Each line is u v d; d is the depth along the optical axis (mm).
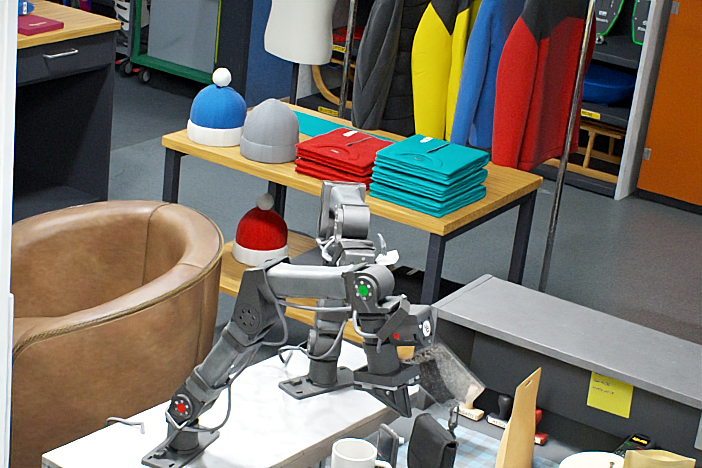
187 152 4876
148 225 4247
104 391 3765
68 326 3660
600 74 7758
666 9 7192
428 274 4491
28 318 4243
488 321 2983
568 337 2952
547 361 3141
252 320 2616
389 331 2486
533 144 5120
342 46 8067
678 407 3001
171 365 3858
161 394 3877
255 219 5179
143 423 2891
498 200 4699
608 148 7944
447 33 5210
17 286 4285
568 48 5226
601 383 3083
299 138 5069
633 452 2590
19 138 6424
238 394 3082
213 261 3906
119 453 2799
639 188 7627
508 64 4936
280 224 5201
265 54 8007
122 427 2895
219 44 7880
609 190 7416
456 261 6353
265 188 6968
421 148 4597
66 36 5713
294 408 3052
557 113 5289
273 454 2862
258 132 4744
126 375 3775
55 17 5899
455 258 6385
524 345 2928
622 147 7898
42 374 3696
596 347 2922
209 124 4851
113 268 4324
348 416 3046
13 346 4024
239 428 2945
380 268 2513
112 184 6779
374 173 4545
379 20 5150
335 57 8556
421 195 4515
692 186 7267
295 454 2878
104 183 6216
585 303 6069
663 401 3016
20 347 3660
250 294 2603
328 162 4638
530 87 4970
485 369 3232
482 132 5214
